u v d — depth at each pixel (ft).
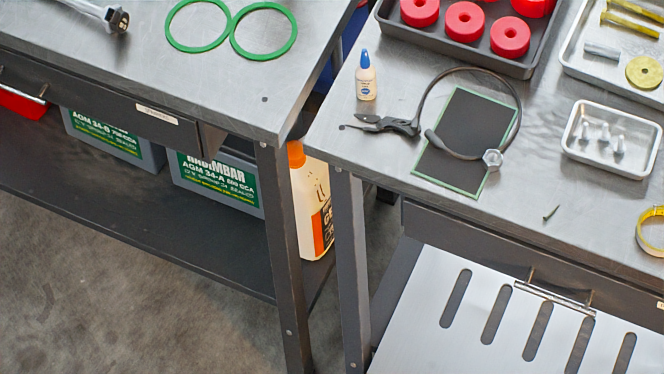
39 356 10.392
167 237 10.036
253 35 8.201
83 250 10.906
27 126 10.690
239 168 9.723
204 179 10.037
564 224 7.334
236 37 8.200
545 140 7.648
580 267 7.554
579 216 7.357
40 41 8.286
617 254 7.210
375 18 8.020
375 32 8.156
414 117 7.695
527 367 9.333
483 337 9.502
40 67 8.680
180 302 10.589
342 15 8.253
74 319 10.558
